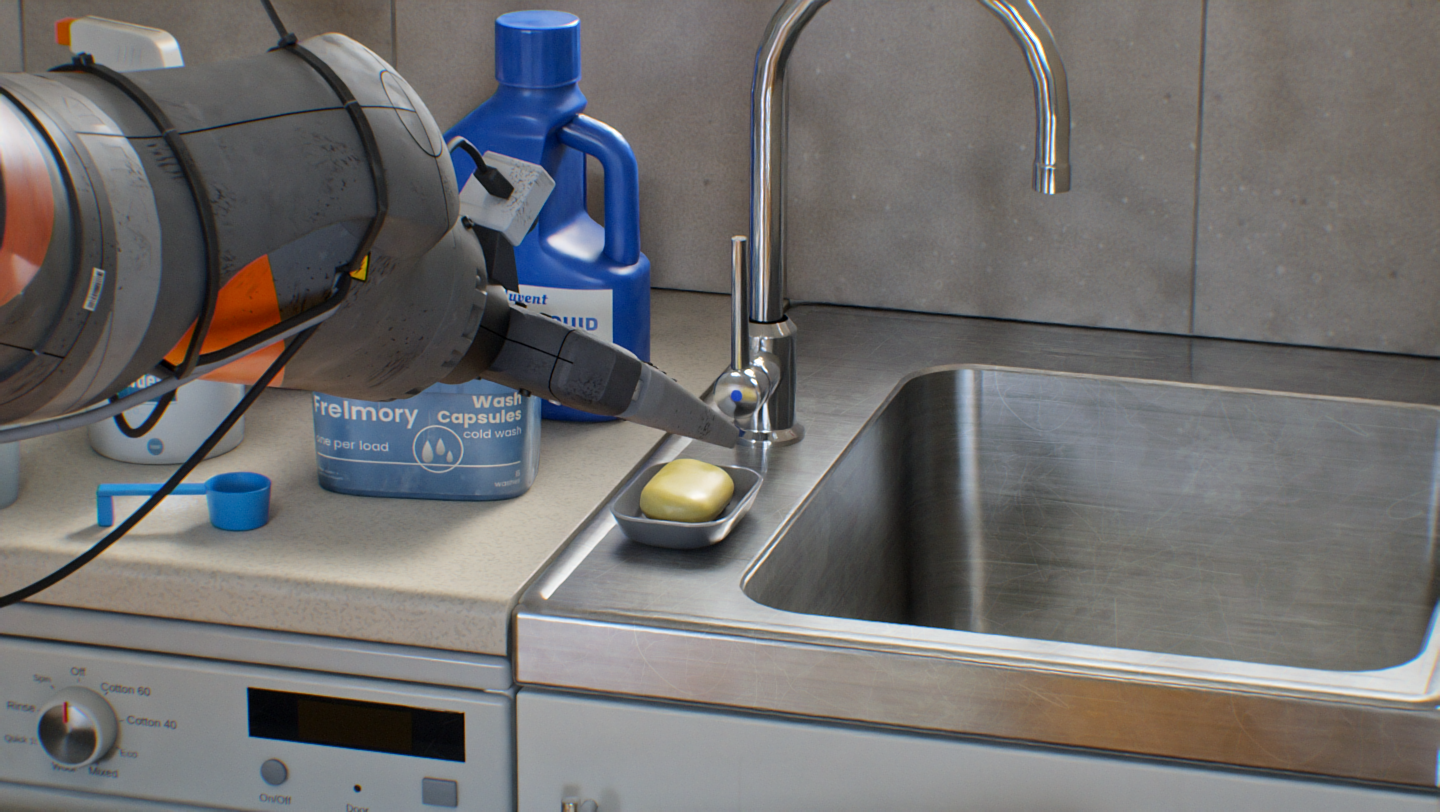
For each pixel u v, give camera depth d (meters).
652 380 1.924
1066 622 2.982
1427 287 2.948
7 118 1.486
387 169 1.721
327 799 2.621
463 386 2.645
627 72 3.070
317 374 1.804
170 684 2.628
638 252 2.811
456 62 3.107
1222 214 2.974
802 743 2.481
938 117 3.013
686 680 2.488
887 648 2.446
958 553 2.987
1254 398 2.901
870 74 3.017
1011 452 2.962
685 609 2.502
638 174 3.092
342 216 1.698
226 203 1.644
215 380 1.794
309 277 1.740
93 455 2.760
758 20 3.029
